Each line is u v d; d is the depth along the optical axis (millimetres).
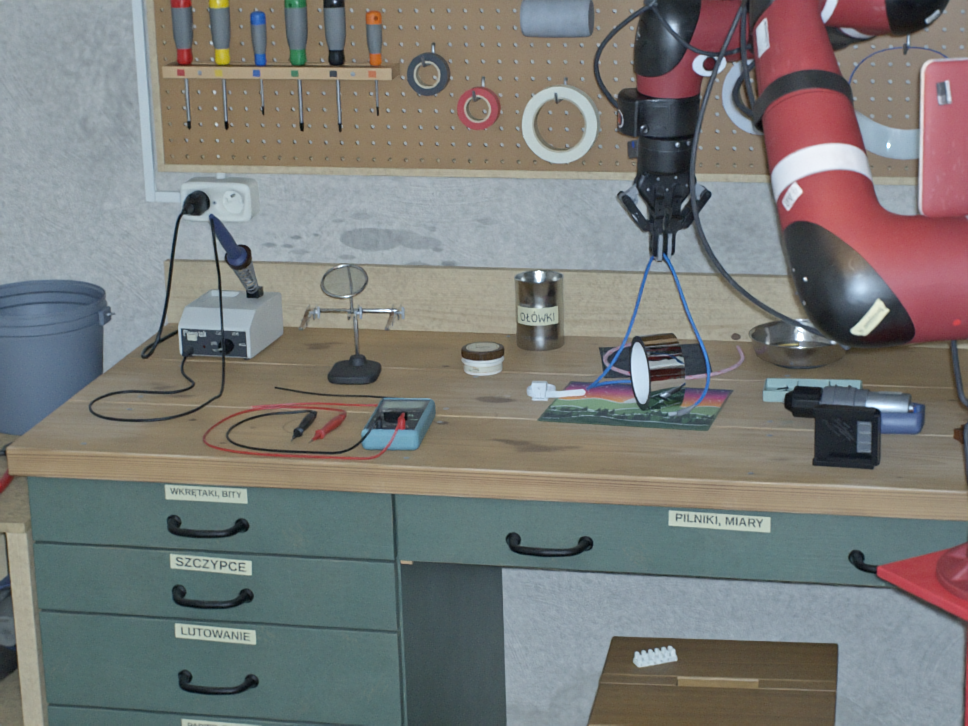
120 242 3858
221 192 3748
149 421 3356
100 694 3377
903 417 3185
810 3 2690
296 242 3791
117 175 3827
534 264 3714
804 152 2602
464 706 3632
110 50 3771
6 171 3868
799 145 2608
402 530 3204
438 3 3608
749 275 3628
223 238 3561
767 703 3224
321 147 3712
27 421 3712
